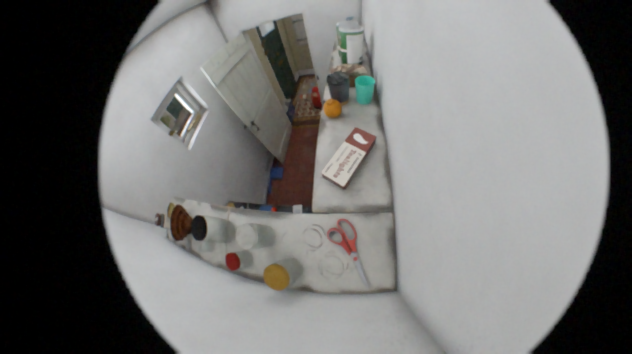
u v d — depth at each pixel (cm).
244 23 83.5
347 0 84.1
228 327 9.0
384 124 51.6
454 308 9.8
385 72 43.0
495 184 8.5
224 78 92.6
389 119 43.9
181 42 39.5
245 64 116.0
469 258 10.3
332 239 37.5
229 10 61.5
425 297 17.0
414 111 24.8
